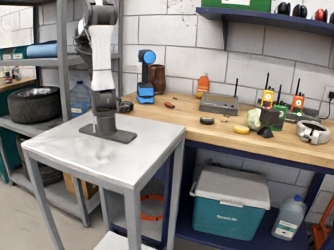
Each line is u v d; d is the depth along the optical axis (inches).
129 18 53.39
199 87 49.76
